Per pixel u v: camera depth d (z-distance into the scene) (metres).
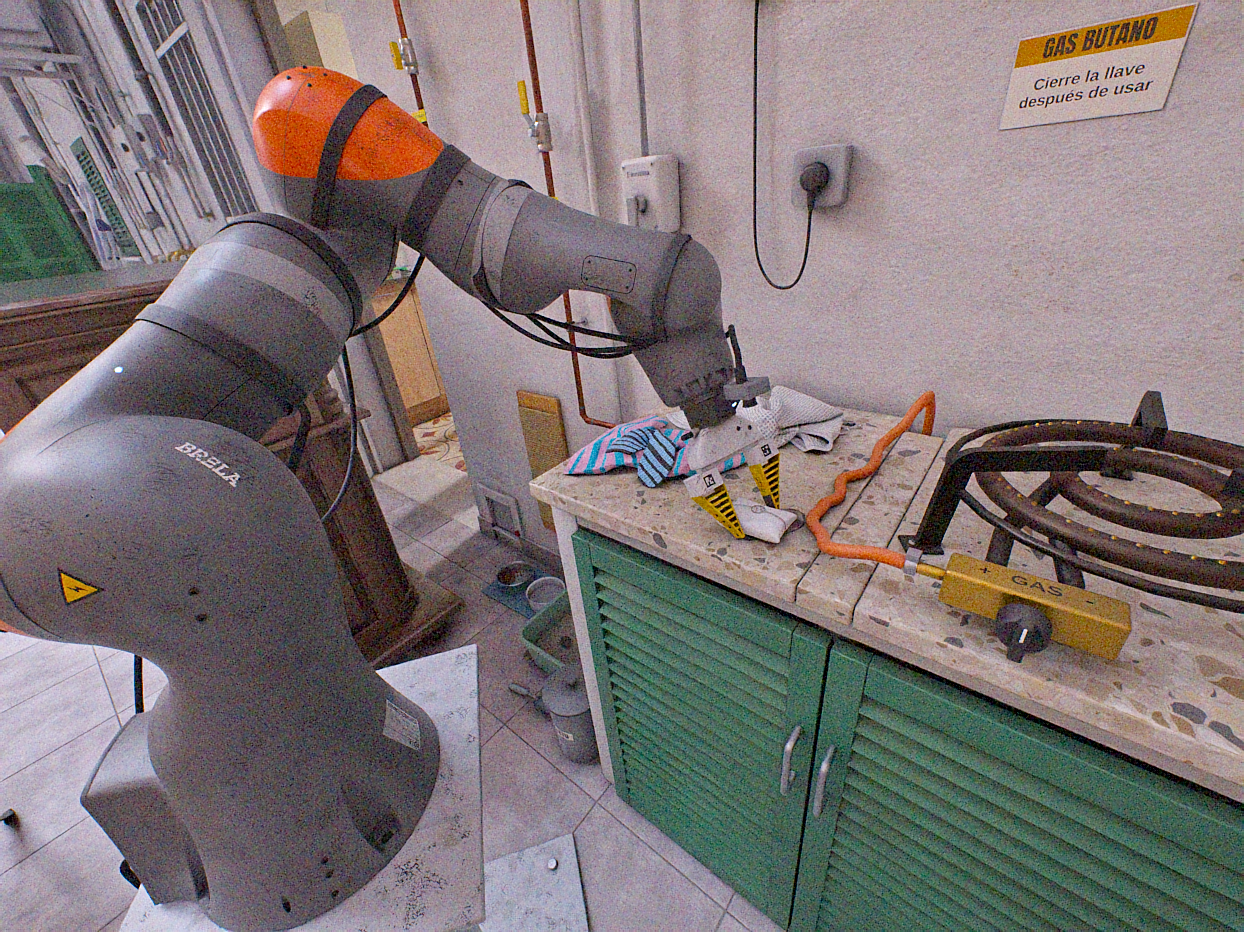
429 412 3.409
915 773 0.570
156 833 0.455
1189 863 0.423
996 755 0.489
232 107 1.940
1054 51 0.606
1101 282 0.667
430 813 0.531
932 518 0.558
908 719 0.549
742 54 0.813
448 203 0.523
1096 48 0.585
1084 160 0.630
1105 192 0.630
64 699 1.585
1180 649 0.435
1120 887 0.469
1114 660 0.432
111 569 0.308
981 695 0.749
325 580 0.416
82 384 0.377
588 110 0.998
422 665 0.706
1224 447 0.543
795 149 0.823
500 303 0.591
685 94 0.894
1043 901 0.538
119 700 1.561
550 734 1.328
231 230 0.447
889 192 0.769
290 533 0.375
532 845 1.104
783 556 0.589
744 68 0.820
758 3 0.759
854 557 0.519
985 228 0.717
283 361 0.448
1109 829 0.452
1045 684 0.422
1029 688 0.432
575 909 0.987
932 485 0.688
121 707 1.537
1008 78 0.641
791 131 0.816
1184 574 0.405
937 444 0.785
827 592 0.532
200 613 0.334
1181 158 0.582
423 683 0.678
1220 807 0.399
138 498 0.314
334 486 1.293
